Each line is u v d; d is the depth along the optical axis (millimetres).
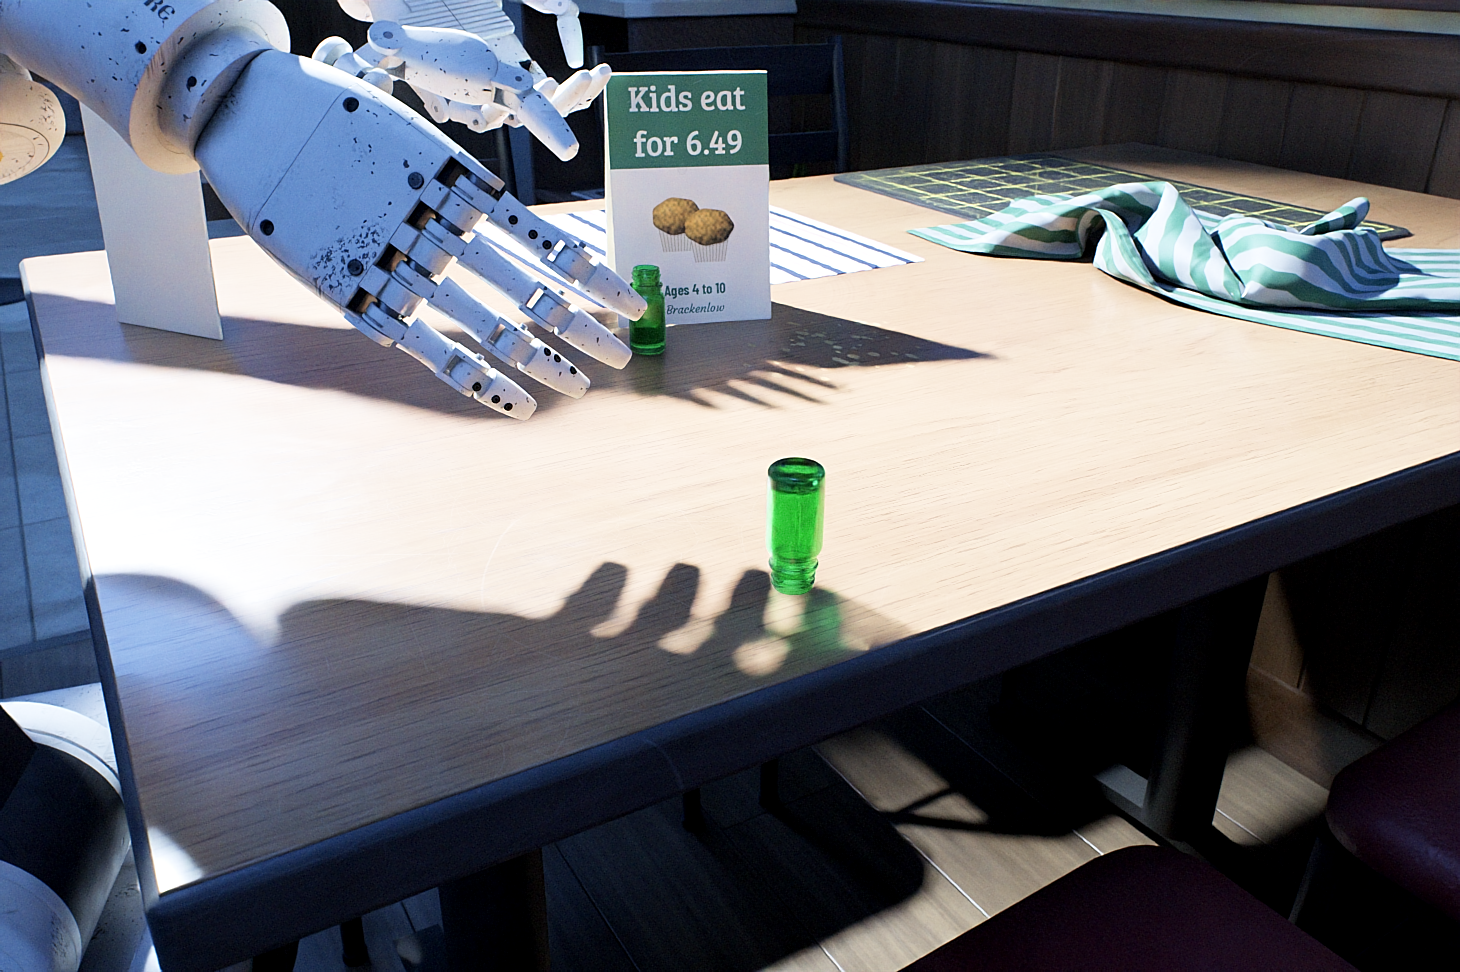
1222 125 1416
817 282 853
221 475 543
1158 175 1244
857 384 660
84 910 763
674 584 455
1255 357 708
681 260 745
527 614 435
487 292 822
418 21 701
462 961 850
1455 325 762
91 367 674
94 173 714
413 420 606
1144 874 679
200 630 423
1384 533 1348
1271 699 1527
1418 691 1354
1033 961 619
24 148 482
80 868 769
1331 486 542
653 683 395
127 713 378
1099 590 466
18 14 417
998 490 535
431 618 432
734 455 569
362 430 593
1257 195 1151
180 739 366
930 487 538
